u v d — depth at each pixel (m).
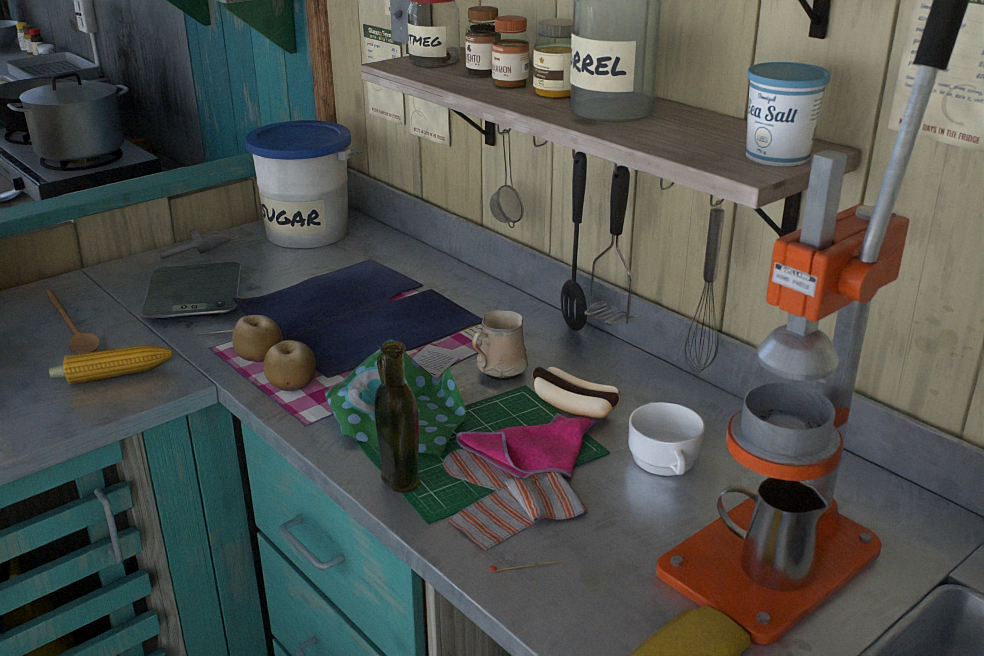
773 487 1.184
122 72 3.357
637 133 1.367
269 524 1.686
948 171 1.224
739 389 1.565
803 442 1.079
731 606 1.142
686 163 1.253
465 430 1.487
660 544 1.262
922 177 1.252
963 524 1.294
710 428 1.494
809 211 1.001
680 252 1.603
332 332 1.762
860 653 1.102
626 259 1.702
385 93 2.096
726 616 1.121
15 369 1.659
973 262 1.235
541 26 1.486
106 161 2.953
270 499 1.645
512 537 1.275
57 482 1.512
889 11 1.218
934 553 1.245
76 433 1.490
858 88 1.280
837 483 1.373
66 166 2.936
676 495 1.351
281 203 2.054
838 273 1.010
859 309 1.115
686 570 1.196
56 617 1.597
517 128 1.469
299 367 1.560
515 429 1.458
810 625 1.137
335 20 2.167
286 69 2.511
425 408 1.527
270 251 2.090
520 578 1.208
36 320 1.816
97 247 2.070
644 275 1.682
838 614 1.152
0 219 1.906
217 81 2.833
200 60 2.878
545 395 1.528
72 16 3.566
